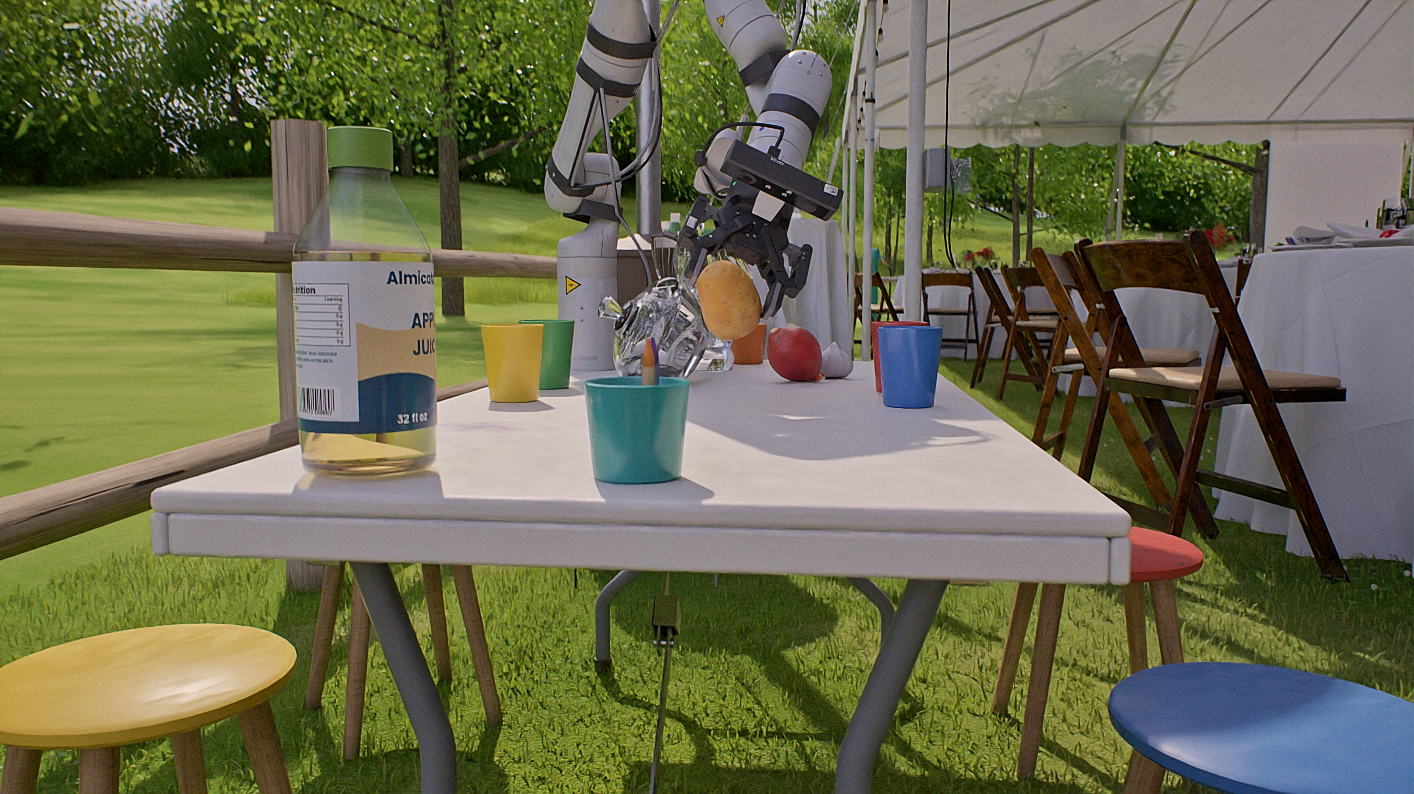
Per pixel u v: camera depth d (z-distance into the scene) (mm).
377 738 1566
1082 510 617
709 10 1287
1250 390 2289
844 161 12023
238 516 672
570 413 1076
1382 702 930
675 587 2348
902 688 719
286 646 1070
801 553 633
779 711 1666
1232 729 873
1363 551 2579
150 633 1110
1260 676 991
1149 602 2217
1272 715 901
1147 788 947
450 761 763
